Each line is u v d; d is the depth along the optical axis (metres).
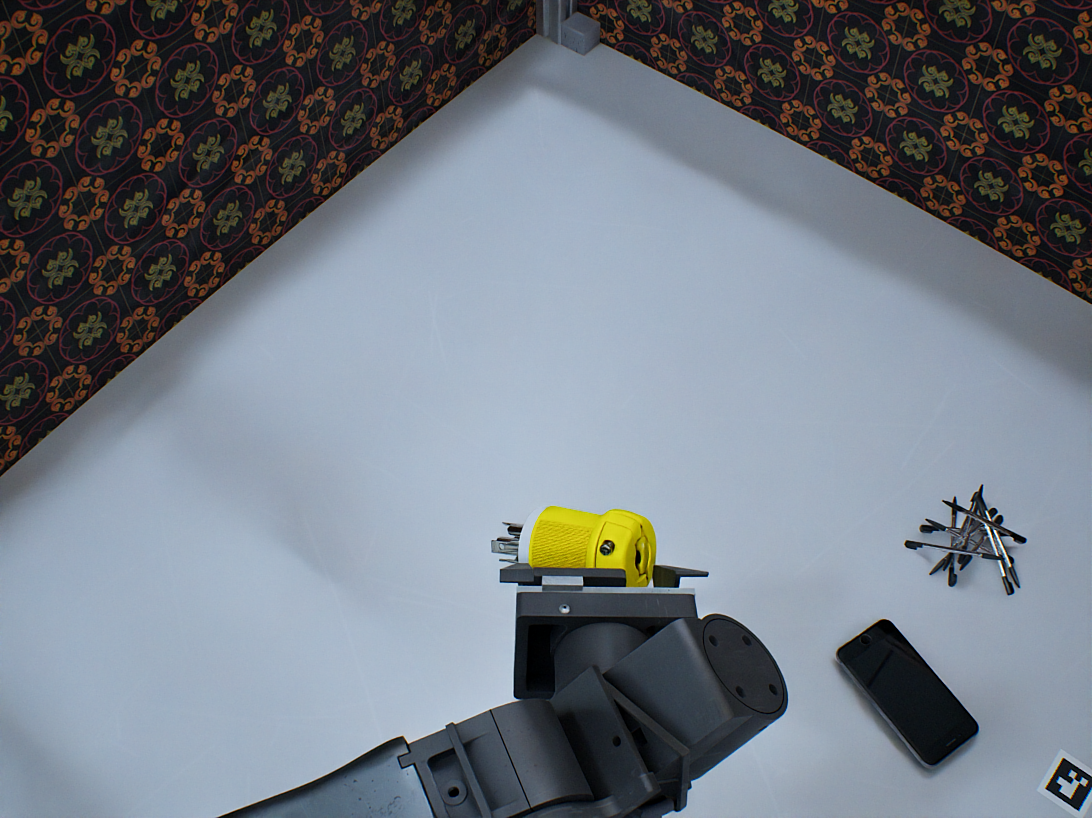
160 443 1.243
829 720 1.071
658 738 0.549
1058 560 1.156
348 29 1.292
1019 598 1.134
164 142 1.162
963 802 1.024
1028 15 1.143
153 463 1.230
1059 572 1.149
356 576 1.157
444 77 1.490
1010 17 1.159
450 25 1.439
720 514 1.191
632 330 1.320
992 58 1.207
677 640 0.562
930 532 1.164
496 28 1.521
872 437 1.240
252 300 1.349
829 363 1.293
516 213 1.418
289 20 1.210
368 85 1.376
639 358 1.298
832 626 1.122
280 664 1.106
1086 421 1.248
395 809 0.524
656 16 1.491
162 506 1.201
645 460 1.227
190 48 1.120
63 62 1.005
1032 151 1.253
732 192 1.435
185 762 1.053
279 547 1.175
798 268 1.368
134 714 1.078
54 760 1.052
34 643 1.116
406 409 1.264
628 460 1.227
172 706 1.082
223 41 1.151
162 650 1.114
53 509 1.200
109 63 1.049
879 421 1.251
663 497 1.203
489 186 1.443
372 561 1.166
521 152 1.475
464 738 0.538
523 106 1.522
